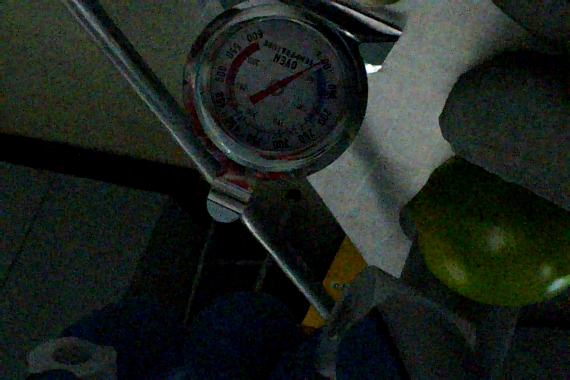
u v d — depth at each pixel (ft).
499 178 1.471
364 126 1.662
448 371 0.505
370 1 1.040
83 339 0.761
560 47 1.060
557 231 1.447
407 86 1.521
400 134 1.643
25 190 10.580
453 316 0.615
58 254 10.125
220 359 0.694
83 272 9.948
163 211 9.976
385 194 1.834
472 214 1.460
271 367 0.696
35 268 10.143
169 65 8.714
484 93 1.093
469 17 1.334
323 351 0.621
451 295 1.724
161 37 8.374
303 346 0.659
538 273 1.459
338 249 10.695
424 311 0.582
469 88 1.103
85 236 10.111
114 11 8.285
